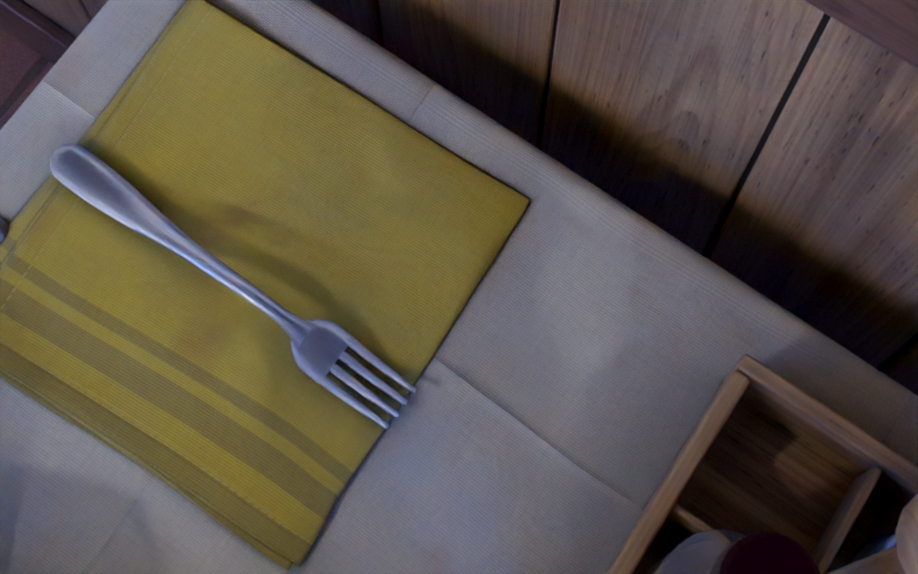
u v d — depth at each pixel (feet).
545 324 2.408
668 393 2.364
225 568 2.286
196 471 2.331
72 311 2.428
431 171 2.491
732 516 2.269
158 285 2.440
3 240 2.475
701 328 2.400
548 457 2.333
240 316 2.419
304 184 2.496
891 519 2.262
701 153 2.535
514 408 2.362
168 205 2.488
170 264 2.452
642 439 2.340
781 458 2.298
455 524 2.301
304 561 2.287
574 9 2.385
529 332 2.404
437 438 2.348
